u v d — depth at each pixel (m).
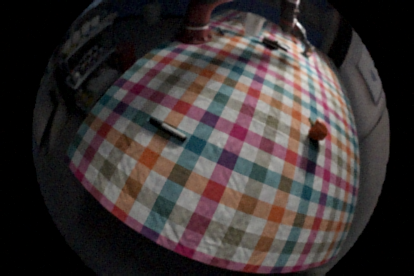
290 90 0.672
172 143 0.472
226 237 0.364
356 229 0.311
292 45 0.994
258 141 0.515
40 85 0.394
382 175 0.241
